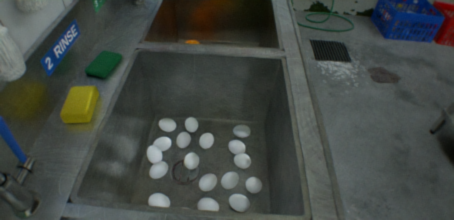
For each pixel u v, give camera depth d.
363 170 1.448
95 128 0.553
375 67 2.083
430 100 1.841
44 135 0.536
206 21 1.186
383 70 2.060
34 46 0.516
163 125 0.858
